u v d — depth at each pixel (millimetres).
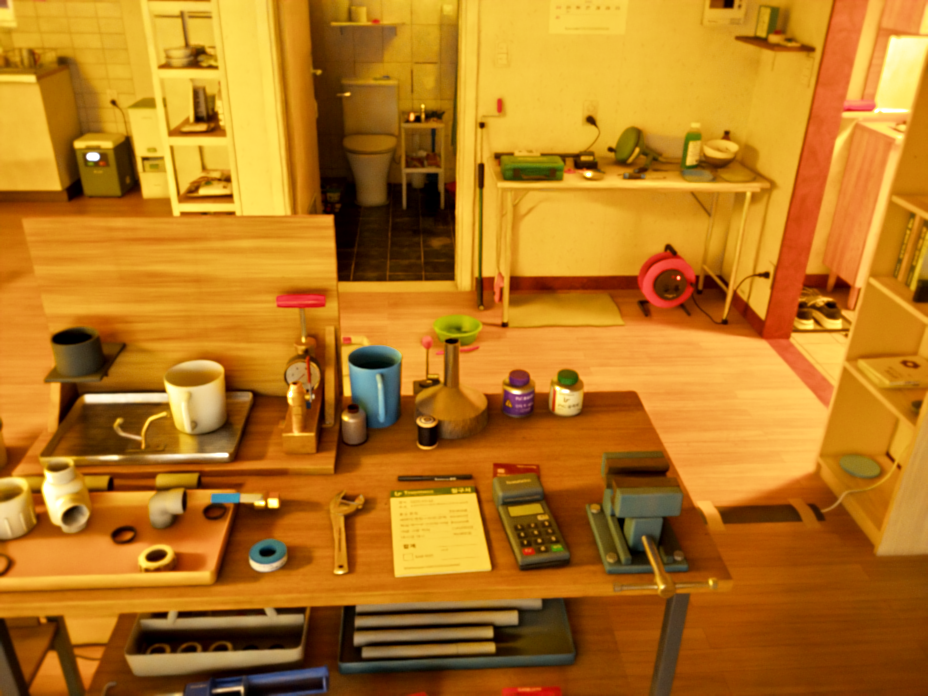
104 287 1503
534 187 3498
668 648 1323
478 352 3608
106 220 1444
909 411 2326
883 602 2272
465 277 4200
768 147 3712
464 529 1299
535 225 4104
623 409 1652
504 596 1195
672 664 1342
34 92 5107
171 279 1505
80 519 1228
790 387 3375
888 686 2013
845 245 4068
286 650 1617
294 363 1478
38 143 5255
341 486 1401
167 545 1253
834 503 2674
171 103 5044
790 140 3498
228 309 1541
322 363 1609
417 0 5509
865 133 3876
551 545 1235
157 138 5426
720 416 3156
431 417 1507
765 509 2622
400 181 6090
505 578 1206
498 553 1255
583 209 4082
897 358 2548
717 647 2114
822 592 2303
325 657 1688
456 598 1191
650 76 3796
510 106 3817
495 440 1540
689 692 1985
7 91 5093
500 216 3984
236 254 1490
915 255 2357
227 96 3738
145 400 1599
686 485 2748
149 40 3603
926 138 2276
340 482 1411
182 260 1489
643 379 3413
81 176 5516
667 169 3717
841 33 3158
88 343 1422
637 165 3809
